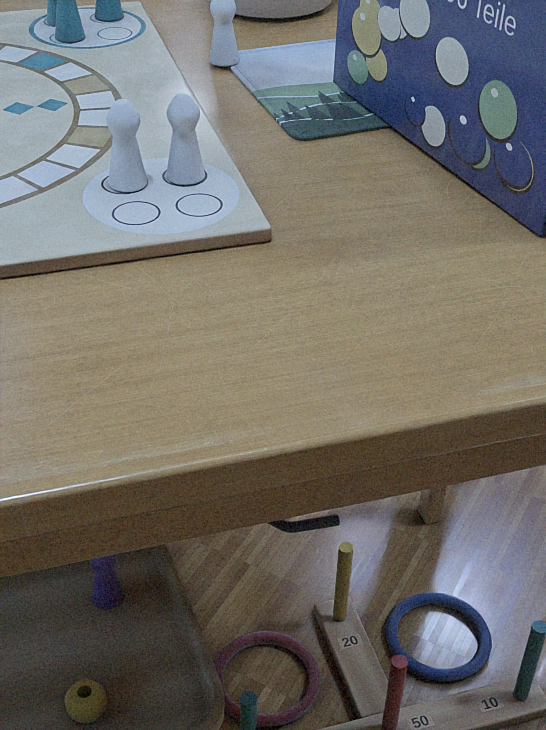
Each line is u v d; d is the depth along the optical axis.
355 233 0.680
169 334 0.588
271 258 0.654
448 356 0.577
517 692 1.229
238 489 0.522
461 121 0.719
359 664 1.272
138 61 0.872
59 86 0.828
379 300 0.619
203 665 0.798
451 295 0.625
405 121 0.781
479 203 0.715
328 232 0.680
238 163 0.755
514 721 1.224
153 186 0.700
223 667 1.272
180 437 0.519
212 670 0.791
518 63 0.650
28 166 0.719
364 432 0.527
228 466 0.510
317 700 1.251
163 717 0.774
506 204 0.700
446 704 1.230
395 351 0.579
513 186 0.688
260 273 0.640
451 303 0.618
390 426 0.530
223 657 1.279
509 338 0.591
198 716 0.776
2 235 0.646
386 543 1.453
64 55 0.879
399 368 0.567
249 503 0.592
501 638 1.329
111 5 0.937
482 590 1.390
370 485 0.613
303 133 0.790
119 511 0.507
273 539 1.455
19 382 0.551
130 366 0.564
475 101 0.699
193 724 0.770
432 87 0.738
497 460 0.633
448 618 1.352
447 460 0.620
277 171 0.746
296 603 1.367
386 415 0.536
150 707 0.781
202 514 0.586
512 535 1.470
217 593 1.377
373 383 0.557
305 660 1.281
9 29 0.924
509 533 1.473
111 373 0.559
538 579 1.407
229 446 0.515
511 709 1.226
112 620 0.844
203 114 0.792
